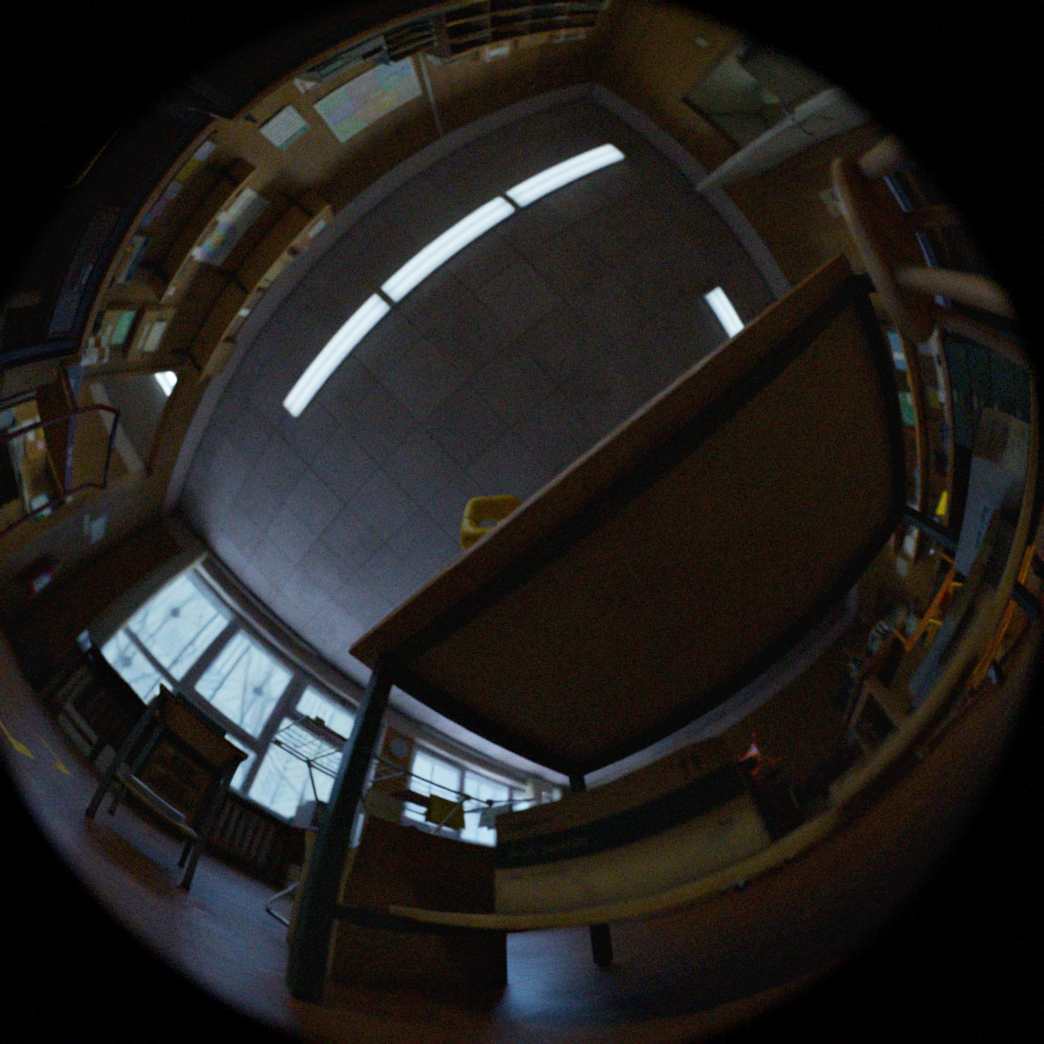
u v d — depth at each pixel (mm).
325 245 1702
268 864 1239
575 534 500
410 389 2339
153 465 1813
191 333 1289
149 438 2257
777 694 3819
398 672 648
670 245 1809
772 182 813
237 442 2410
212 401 2121
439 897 366
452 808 1115
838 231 689
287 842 1468
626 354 2242
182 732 592
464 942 276
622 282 1994
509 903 252
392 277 1899
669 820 261
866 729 1141
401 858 401
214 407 2217
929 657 146
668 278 1948
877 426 446
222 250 946
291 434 2426
